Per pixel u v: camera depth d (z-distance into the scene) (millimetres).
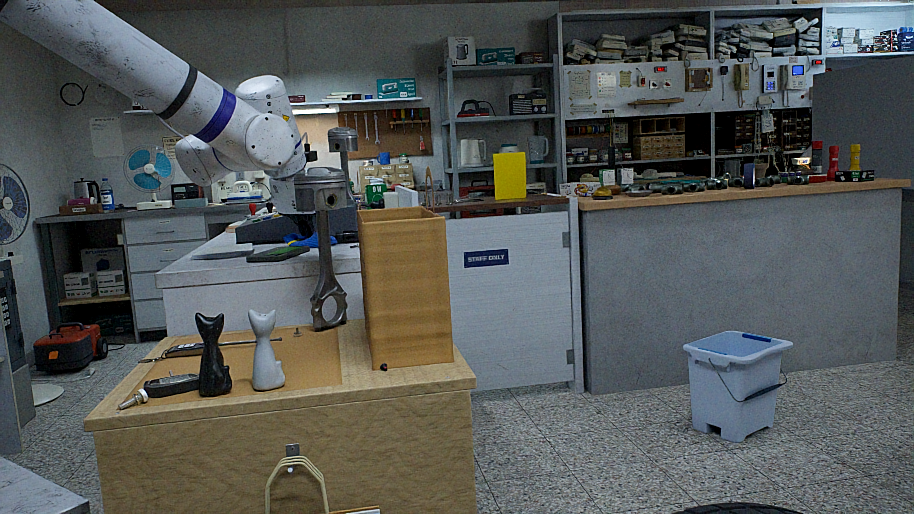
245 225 1686
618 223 3006
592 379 3083
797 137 5673
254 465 924
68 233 4879
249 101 1336
